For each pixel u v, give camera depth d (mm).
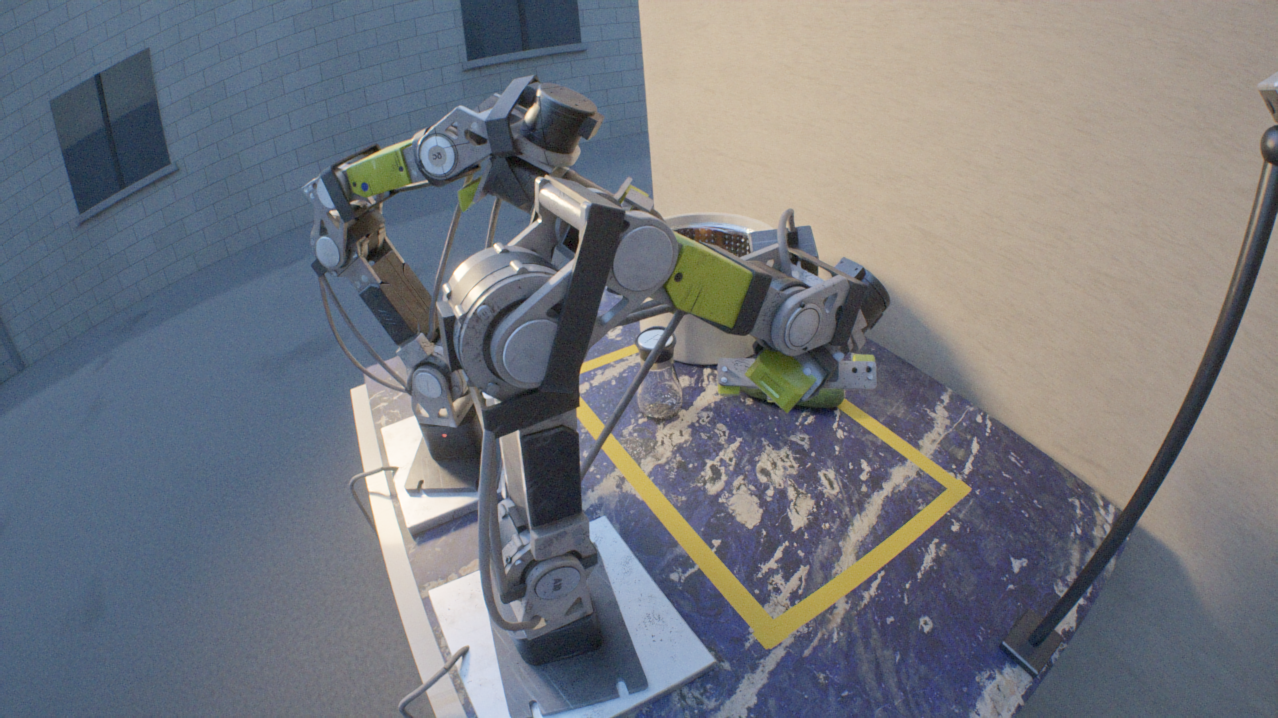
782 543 578
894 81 711
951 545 538
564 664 451
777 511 617
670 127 1297
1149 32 321
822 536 579
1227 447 380
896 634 462
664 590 543
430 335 604
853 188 884
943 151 691
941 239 760
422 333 598
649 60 1253
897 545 552
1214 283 365
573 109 423
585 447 734
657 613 502
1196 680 410
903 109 721
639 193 534
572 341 295
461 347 280
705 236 962
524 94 433
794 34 838
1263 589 319
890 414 736
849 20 723
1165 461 250
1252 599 334
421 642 496
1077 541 496
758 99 995
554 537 370
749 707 424
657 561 575
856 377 533
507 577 380
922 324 857
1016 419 729
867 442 695
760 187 1101
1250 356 333
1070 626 409
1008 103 557
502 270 286
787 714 412
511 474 381
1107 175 465
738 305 356
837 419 739
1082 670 646
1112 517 508
